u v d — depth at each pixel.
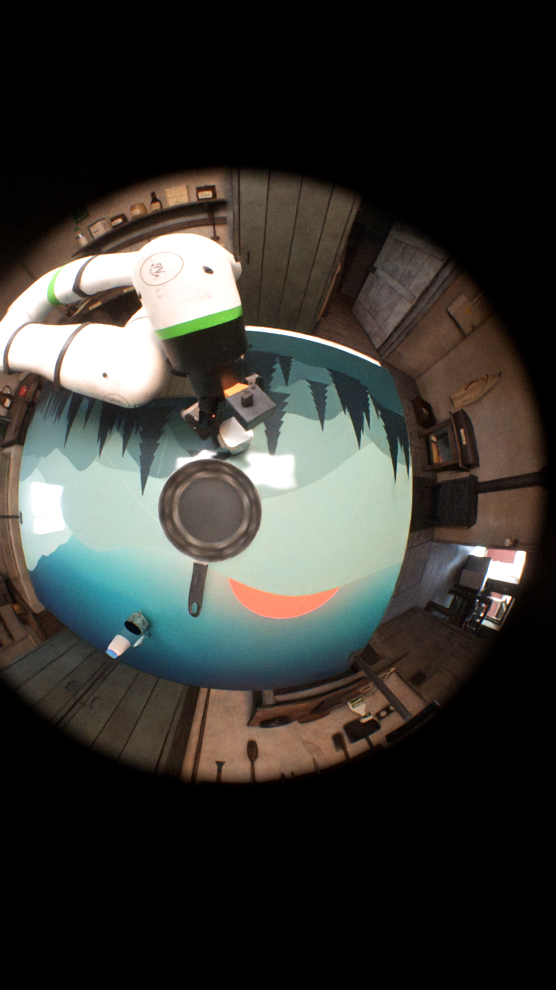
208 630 0.367
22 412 0.402
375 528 0.390
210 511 0.397
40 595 0.350
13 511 0.380
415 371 1.131
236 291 0.118
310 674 0.323
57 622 0.446
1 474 0.409
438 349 0.529
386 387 0.438
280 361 0.443
